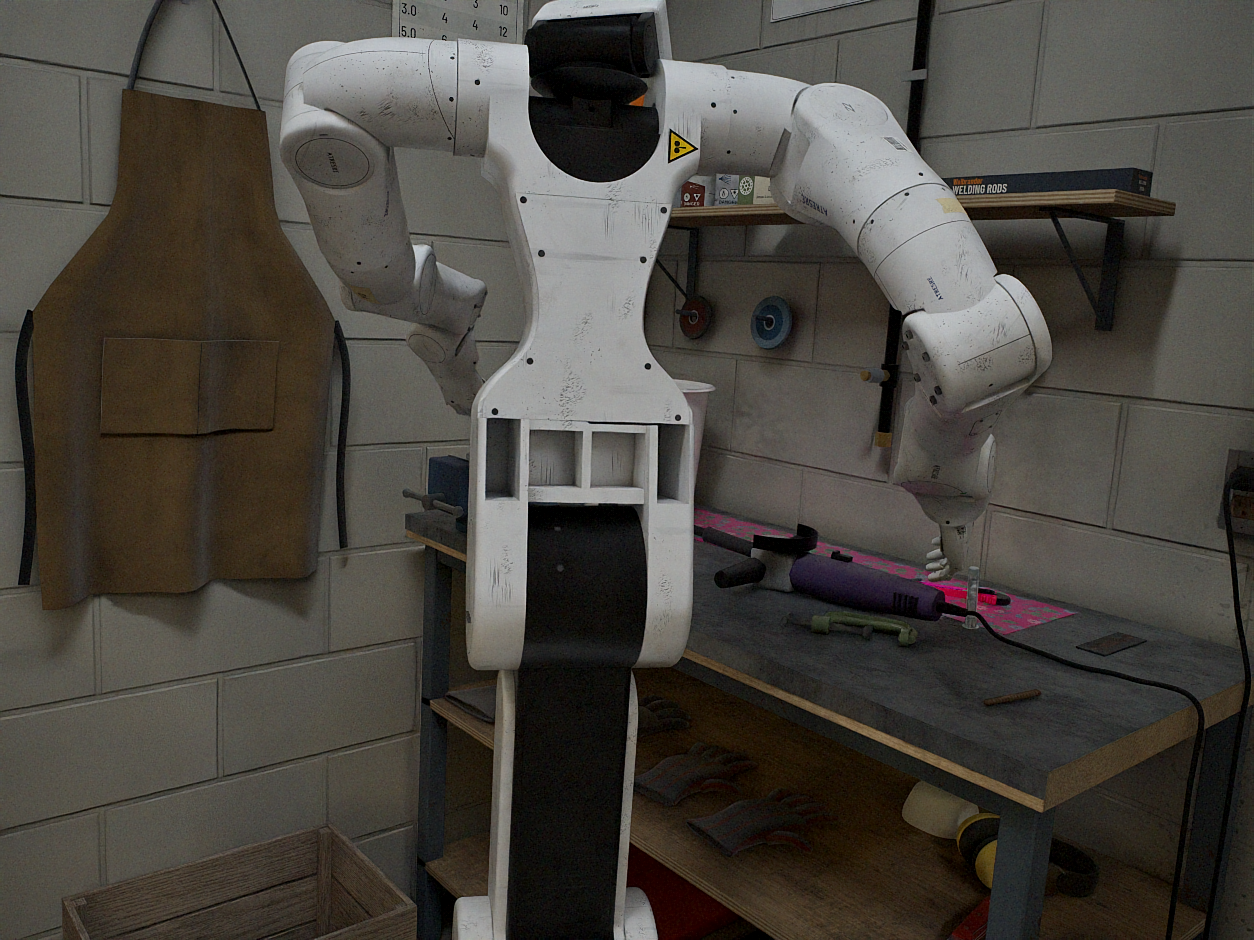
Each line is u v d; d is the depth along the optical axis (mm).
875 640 1391
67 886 1774
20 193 1571
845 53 1909
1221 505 1414
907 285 860
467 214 2052
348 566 2010
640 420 961
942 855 1558
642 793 1691
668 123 953
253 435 1833
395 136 938
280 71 1783
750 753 1874
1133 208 1369
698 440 2042
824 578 1539
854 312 1928
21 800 1706
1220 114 1437
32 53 1552
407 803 2181
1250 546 1436
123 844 1823
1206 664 1369
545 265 937
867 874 1494
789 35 2007
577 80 945
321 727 2028
